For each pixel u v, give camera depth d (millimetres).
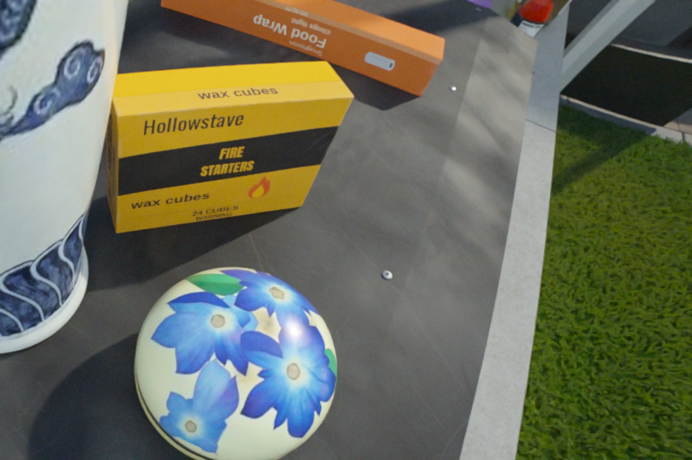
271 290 245
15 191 164
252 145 303
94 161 204
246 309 234
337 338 309
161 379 230
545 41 844
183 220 354
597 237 1723
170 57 484
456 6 612
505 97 509
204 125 280
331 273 338
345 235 359
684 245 1708
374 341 308
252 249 348
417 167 409
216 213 356
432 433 286
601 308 1533
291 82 287
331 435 271
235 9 507
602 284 1585
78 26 128
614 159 2020
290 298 245
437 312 332
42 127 147
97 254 339
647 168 1978
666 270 1637
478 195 408
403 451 275
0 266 203
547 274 1614
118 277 329
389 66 468
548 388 1345
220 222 361
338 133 429
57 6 116
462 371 314
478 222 391
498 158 446
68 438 266
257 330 227
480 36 566
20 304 250
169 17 533
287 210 371
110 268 333
